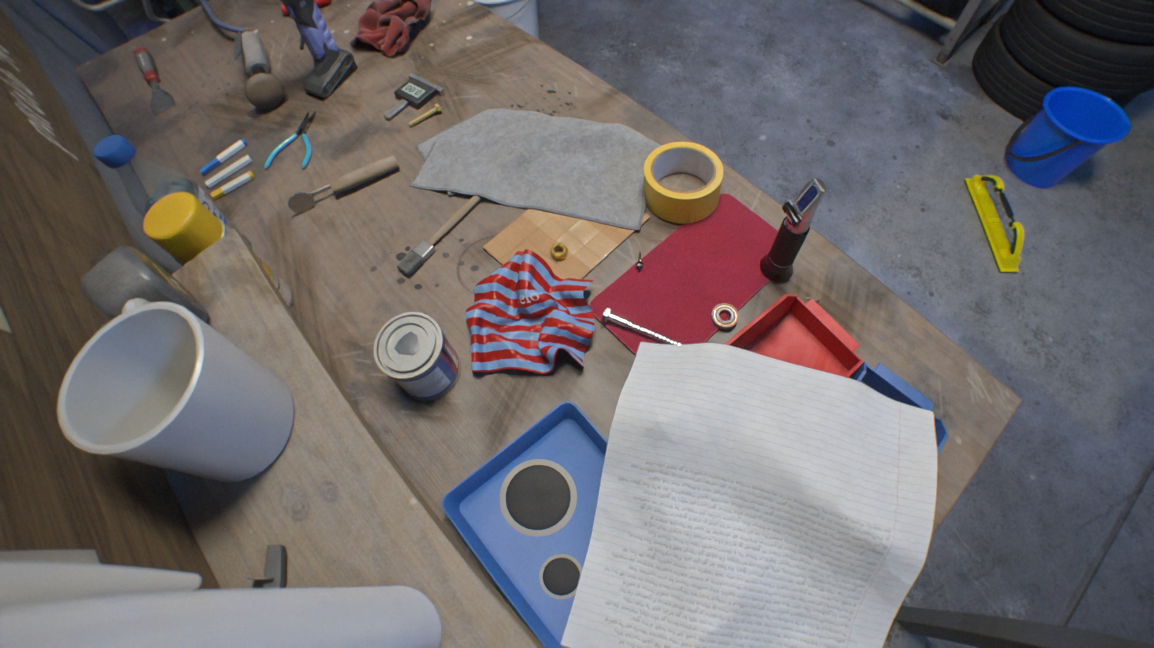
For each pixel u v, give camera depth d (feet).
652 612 1.564
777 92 6.547
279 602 0.502
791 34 7.097
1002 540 4.121
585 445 1.852
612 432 1.676
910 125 6.259
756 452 1.597
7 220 1.157
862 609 1.539
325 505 0.980
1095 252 5.350
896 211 5.668
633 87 6.648
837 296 2.078
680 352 1.779
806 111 6.384
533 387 1.966
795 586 1.583
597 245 2.208
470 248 2.245
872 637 1.532
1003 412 1.834
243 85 2.855
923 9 6.591
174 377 0.976
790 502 1.566
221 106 2.784
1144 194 5.686
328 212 2.375
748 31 7.137
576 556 1.690
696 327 2.028
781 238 1.906
